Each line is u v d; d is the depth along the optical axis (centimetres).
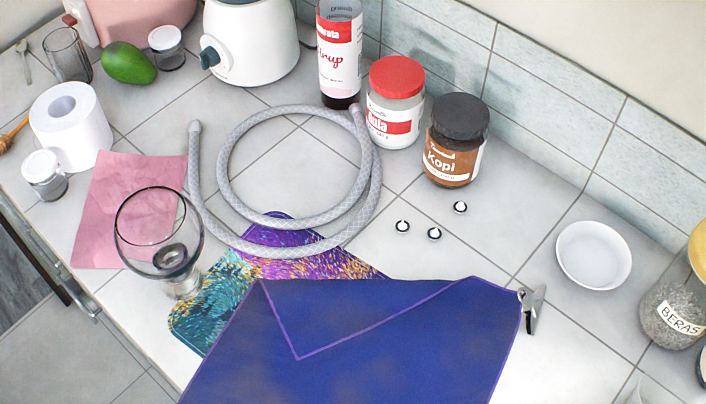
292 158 92.3
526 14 76.5
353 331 76.6
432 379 73.3
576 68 75.6
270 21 91.6
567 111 81.4
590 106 78.0
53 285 161.4
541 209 87.5
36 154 84.7
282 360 74.5
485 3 80.0
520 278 81.2
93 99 86.7
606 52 71.5
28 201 87.8
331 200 88.1
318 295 78.5
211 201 87.9
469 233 85.1
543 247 83.9
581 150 84.2
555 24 74.3
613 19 67.7
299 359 74.5
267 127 95.8
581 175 87.3
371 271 81.6
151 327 76.8
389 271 81.8
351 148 93.5
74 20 97.7
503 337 76.4
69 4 96.2
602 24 69.2
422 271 81.8
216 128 95.7
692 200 75.0
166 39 98.4
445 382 73.1
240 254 82.9
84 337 166.2
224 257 82.6
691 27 60.8
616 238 82.3
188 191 88.8
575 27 72.4
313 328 76.8
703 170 70.8
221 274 81.2
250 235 84.6
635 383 72.8
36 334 166.1
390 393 72.3
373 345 75.7
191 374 73.5
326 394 72.2
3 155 93.0
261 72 97.3
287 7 94.0
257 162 91.9
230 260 82.4
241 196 88.4
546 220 86.4
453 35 87.2
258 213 84.9
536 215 86.9
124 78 97.6
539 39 77.7
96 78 102.6
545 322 77.6
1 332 166.0
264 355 74.8
